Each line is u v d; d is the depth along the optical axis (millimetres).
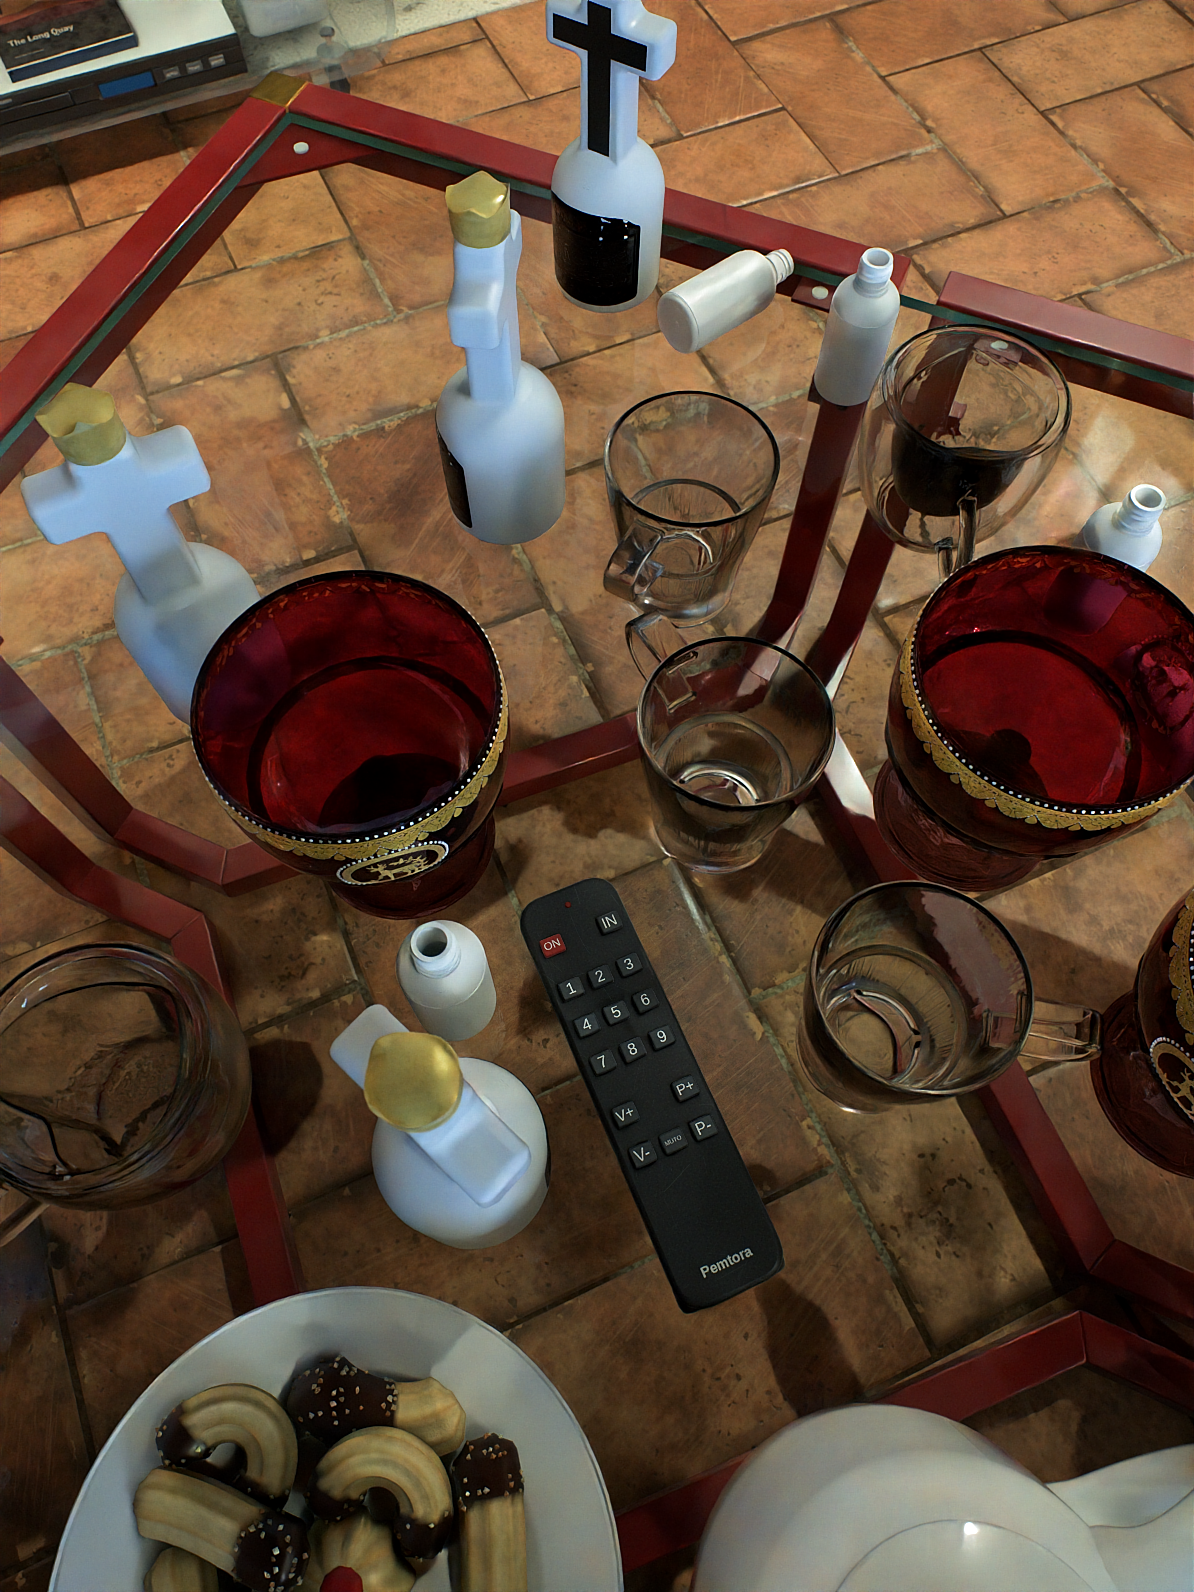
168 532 452
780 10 1421
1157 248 1233
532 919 493
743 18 1414
